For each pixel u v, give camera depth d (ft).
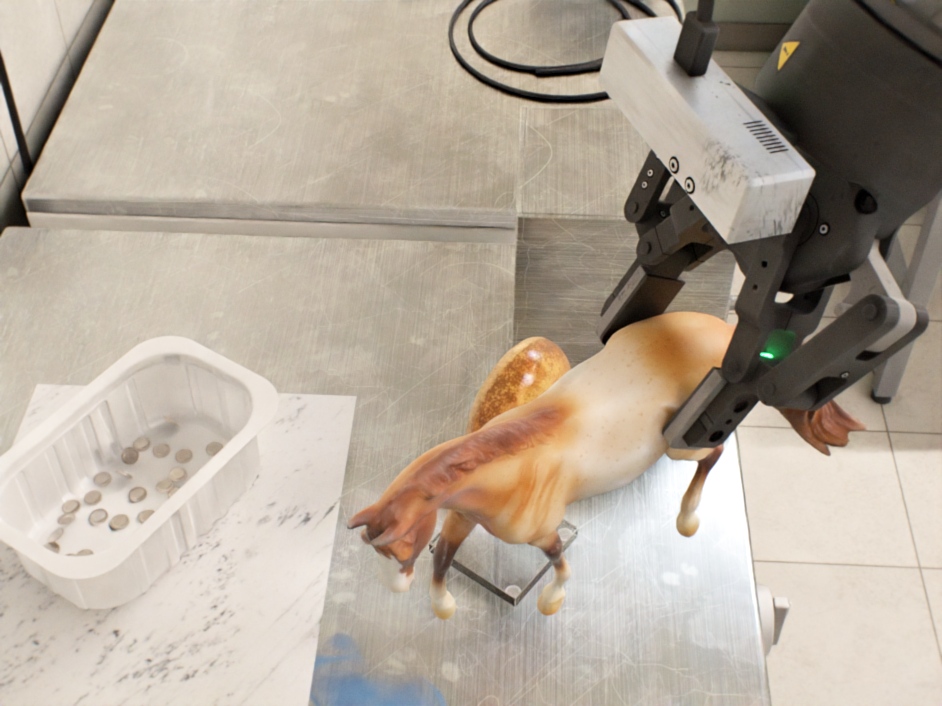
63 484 2.805
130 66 4.064
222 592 2.655
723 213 1.273
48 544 2.724
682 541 2.754
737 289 8.494
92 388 2.785
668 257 1.649
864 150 1.349
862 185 1.371
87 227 3.673
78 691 2.492
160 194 3.601
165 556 2.659
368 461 2.911
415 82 4.003
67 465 2.781
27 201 3.615
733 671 2.530
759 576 6.873
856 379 1.465
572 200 2.795
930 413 7.712
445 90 3.972
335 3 4.342
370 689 2.498
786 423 7.652
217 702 2.475
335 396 3.048
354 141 3.782
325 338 3.193
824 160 1.369
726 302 2.903
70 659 2.542
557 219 2.756
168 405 2.969
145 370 2.873
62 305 3.277
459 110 3.896
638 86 1.375
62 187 3.623
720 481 2.872
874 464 7.428
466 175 3.666
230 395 2.864
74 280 3.344
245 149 3.753
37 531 2.762
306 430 2.972
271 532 2.764
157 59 4.094
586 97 3.930
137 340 3.187
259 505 2.816
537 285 2.895
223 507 2.764
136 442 2.928
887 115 1.327
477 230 3.610
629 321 1.702
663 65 1.350
